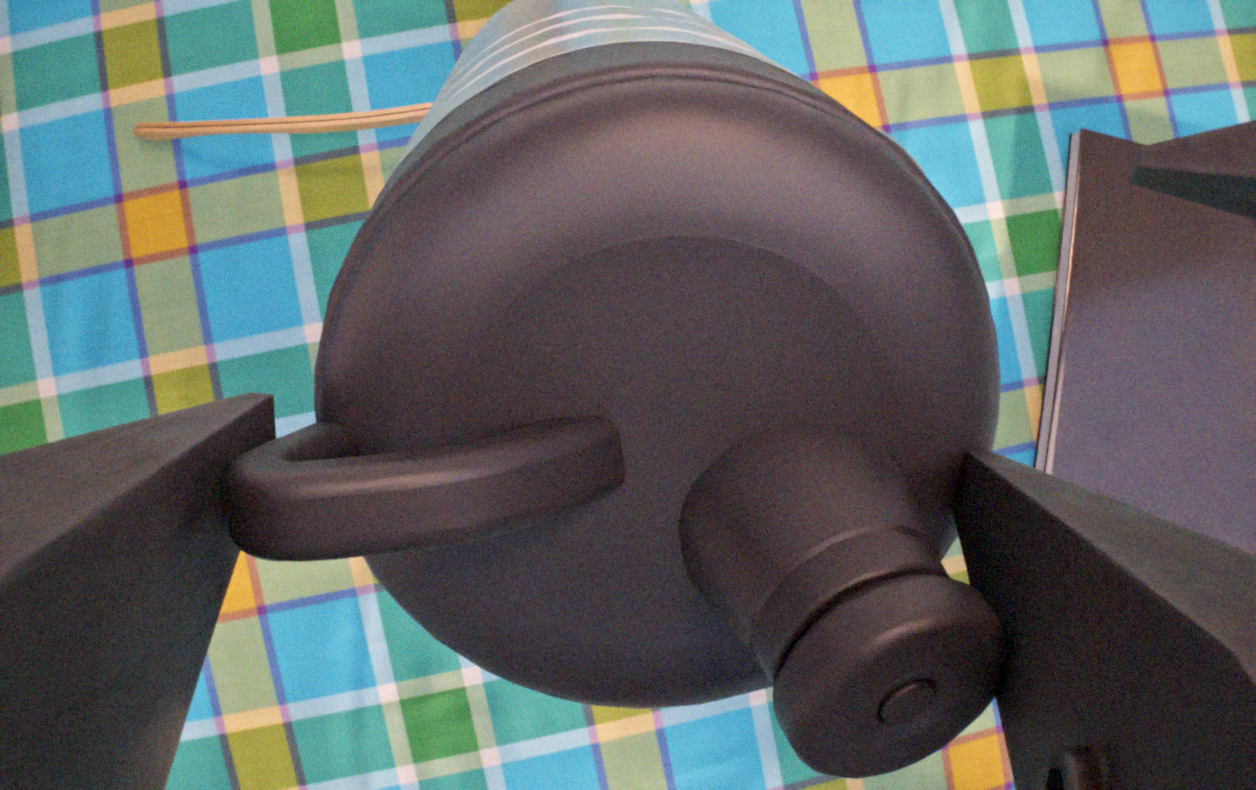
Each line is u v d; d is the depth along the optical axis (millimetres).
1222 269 428
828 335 103
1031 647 91
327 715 388
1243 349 428
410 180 104
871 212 100
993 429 114
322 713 388
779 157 98
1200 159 109
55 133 380
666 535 110
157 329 384
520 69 118
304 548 90
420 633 393
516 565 111
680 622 116
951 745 418
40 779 62
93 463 80
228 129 359
